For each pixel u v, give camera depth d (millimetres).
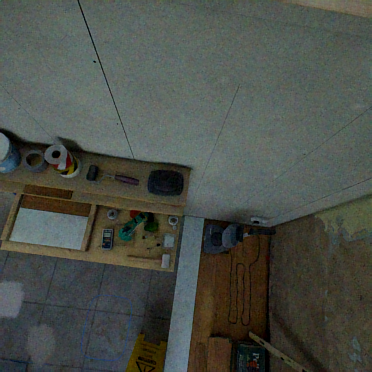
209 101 791
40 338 2340
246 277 2648
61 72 750
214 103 798
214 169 1346
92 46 638
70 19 570
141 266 1854
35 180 1281
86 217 1902
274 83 680
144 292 2531
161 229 1945
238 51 595
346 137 887
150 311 2486
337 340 1503
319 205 1745
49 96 880
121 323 2436
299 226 2163
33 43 654
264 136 953
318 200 1638
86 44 634
